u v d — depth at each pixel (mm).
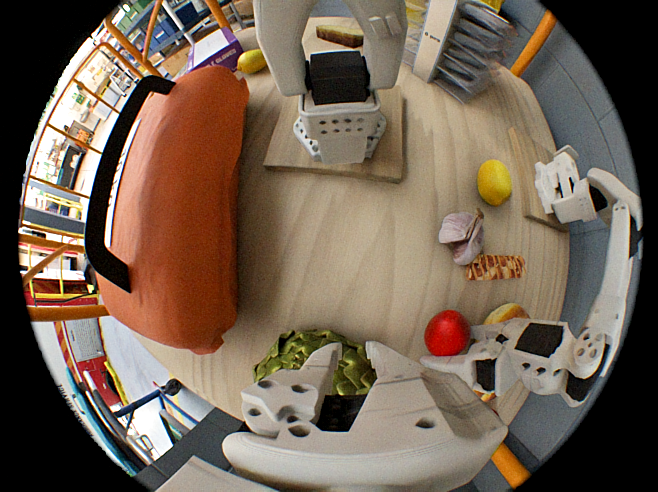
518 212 188
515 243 183
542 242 176
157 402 674
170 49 1224
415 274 195
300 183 220
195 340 123
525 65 163
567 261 159
